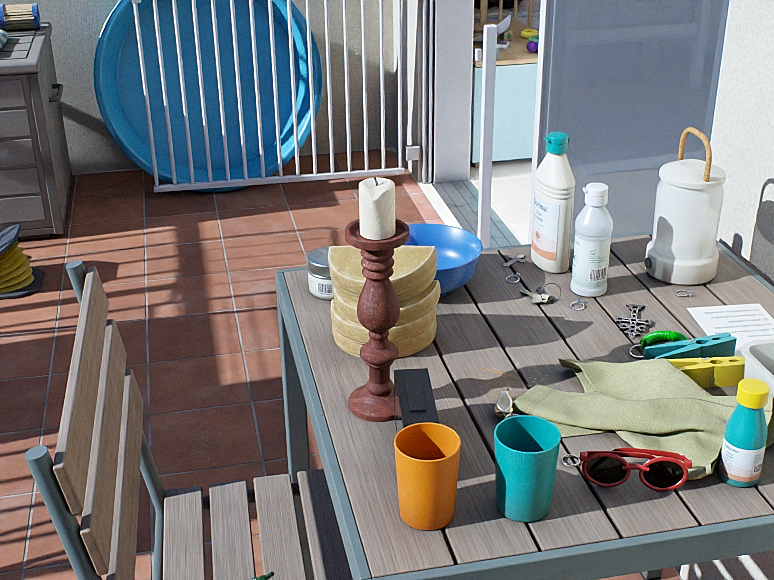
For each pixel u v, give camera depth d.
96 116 3.945
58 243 3.457
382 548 1.029
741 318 1.433
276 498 1.529
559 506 1.083
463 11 3.619
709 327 1.412
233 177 3.867
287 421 1.680
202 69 3.875
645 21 2.085
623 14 2.181
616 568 1.041
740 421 1.078
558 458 1.157
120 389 1.340
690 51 1.919
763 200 1.598
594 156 2.413
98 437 1.169
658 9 2.025
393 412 1.226
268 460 2.382
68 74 3.855
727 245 1.718
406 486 1.032
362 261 1.167
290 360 1.629
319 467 2.354
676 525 1.054
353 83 4.097
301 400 1.667
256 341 2.863
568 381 1.297
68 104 3.903
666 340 1.384
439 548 1.028
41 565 2.080
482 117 2.792
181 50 3.847
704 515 1.068
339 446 1.182
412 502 1.037
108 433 1.210
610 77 2.279
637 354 1.353
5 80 3.220
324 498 1.526
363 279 1.279
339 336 1.367
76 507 1.014
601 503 1.092
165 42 3.830
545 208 1.529
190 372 2.723
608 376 1.289
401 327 1.322
